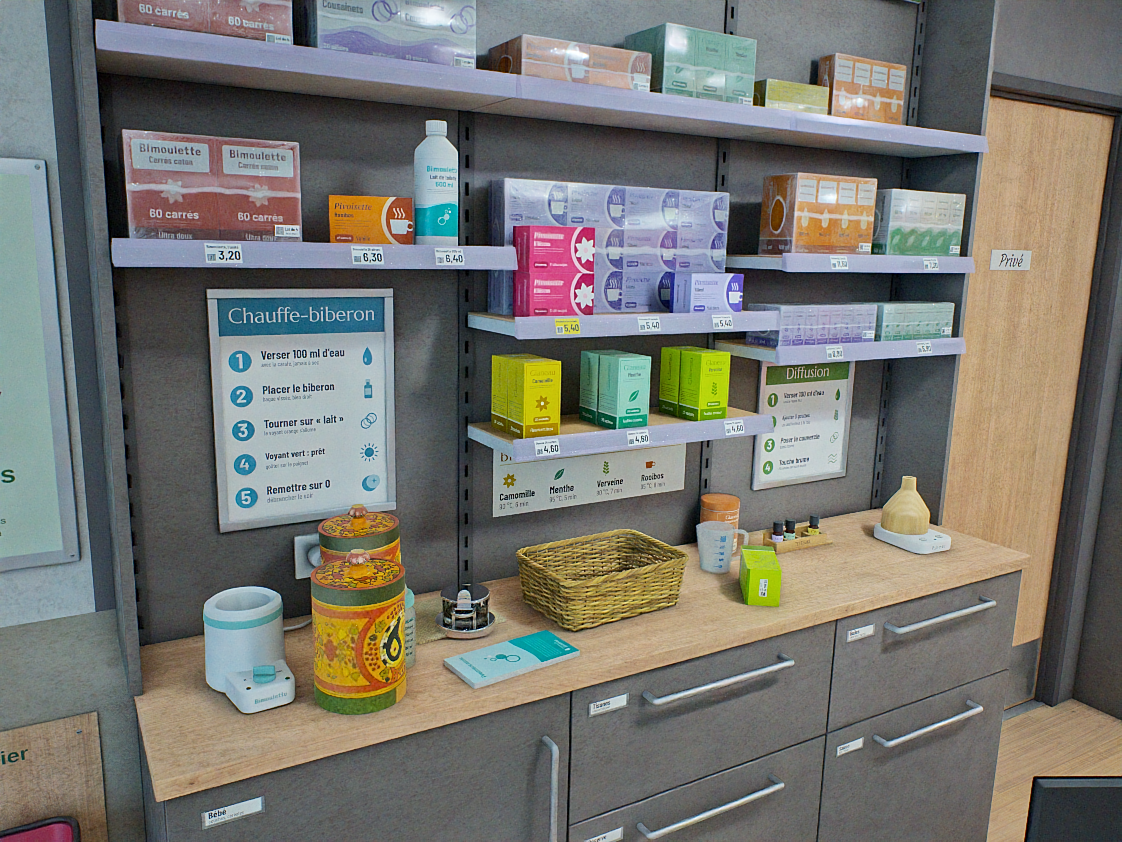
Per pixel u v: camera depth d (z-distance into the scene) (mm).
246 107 1444
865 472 2381
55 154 1348
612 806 1549
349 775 1278
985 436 2772
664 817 1620
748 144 1980
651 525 2037
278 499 1582
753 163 1997
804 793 1813
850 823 1911
